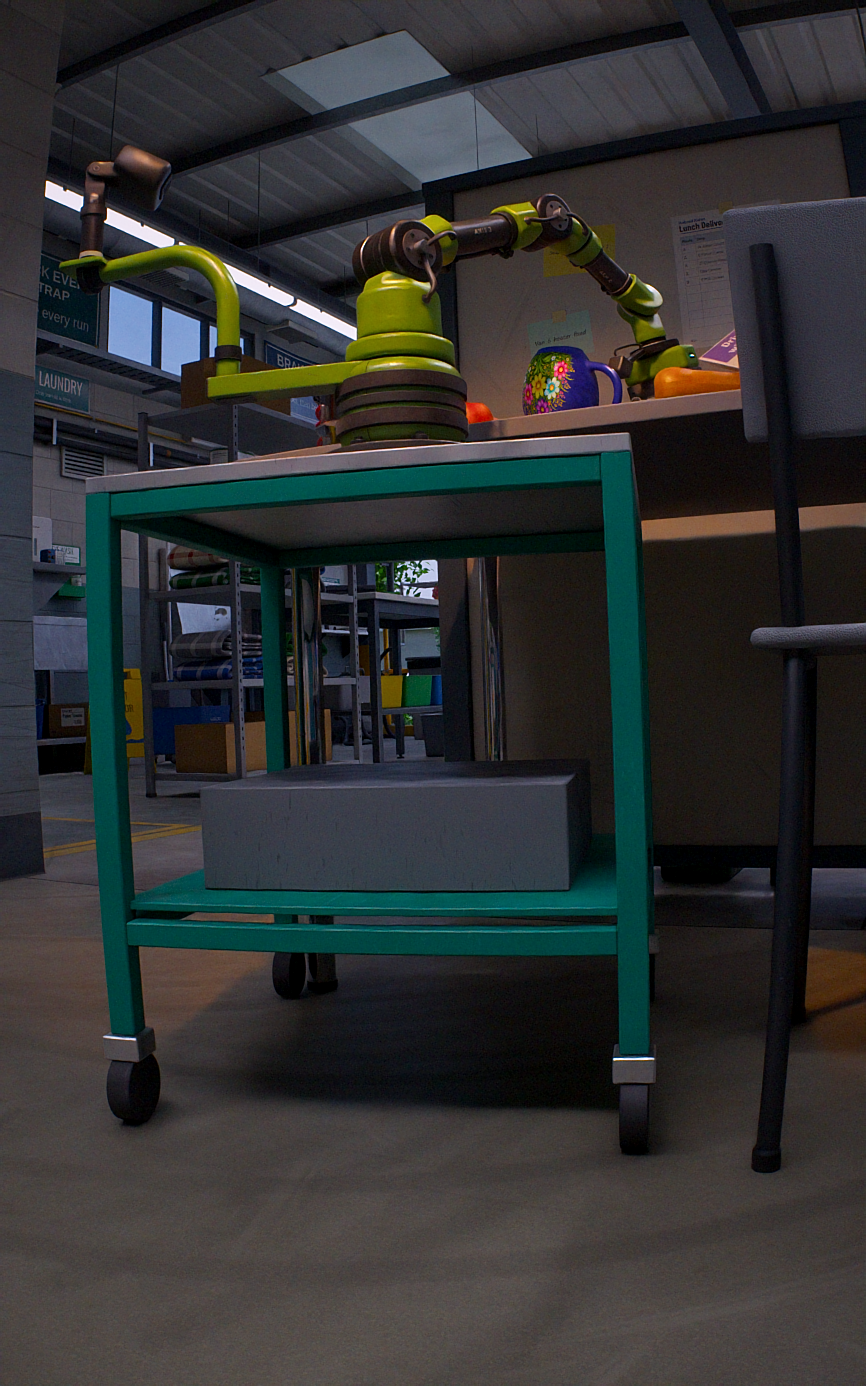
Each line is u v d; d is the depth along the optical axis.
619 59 5.987
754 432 0.875
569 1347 0.590
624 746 0.900
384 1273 0.696
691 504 1.815
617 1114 0.984
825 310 0.839
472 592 2.214
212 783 5.172
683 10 4.741
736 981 1.424
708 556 2.009
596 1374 0.557
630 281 1.436
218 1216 0.784
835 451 1.393
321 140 6.990
